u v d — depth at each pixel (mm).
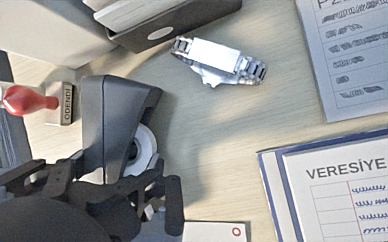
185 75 229
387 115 180
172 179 171
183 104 231
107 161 194
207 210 227
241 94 213
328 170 178
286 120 202
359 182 172
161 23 193
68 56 231
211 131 223
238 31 212
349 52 180
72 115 272
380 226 170
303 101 198
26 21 164
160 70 237
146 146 208
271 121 206
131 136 195
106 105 186
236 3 196
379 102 176
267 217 211
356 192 173
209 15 203
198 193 230
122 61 250
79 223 92
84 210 126
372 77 176
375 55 175
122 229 117
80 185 151
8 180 145
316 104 195
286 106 202
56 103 250
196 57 180
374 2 174
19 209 87
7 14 152
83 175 202
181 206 140
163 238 125
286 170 197
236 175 218
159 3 175
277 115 204
